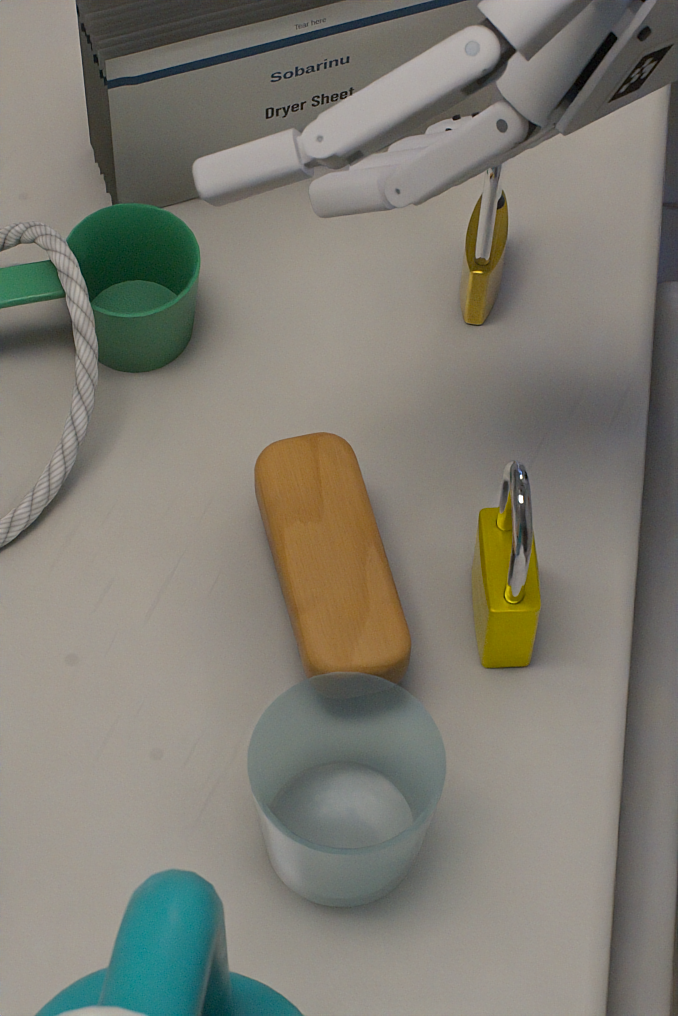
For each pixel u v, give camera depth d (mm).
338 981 779
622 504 870
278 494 828
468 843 803
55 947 782
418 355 899
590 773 817
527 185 939
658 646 960
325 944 785
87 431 879
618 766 821
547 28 609
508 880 797
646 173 944
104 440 877
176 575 850
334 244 923
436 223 929
